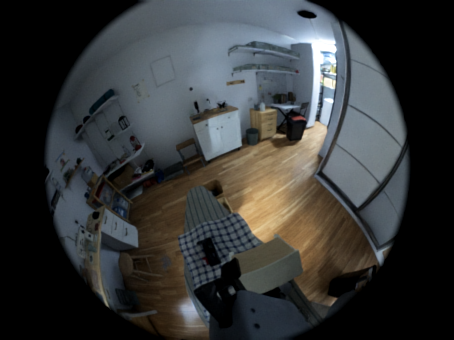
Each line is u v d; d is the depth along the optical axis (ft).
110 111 3.133
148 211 4.779
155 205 5.030
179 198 5.189
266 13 1.441
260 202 4.377
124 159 4.155
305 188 4.305
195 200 1.700
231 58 4.332
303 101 6.744
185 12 1.129
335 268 1.395
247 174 5.602
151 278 2.222
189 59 3.660
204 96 5.274
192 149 6.959
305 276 1.793
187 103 5.129
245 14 1.774
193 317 1.105
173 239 3.663
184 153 6.865
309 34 2.188
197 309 0.493
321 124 8.337
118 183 4.412
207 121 4.988
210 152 6.172
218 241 1.192
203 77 4.579
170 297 1.713
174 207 4.833
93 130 2.881
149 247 3.328
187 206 1.637
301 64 4.793
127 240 2.783
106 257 1.720
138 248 3.215
